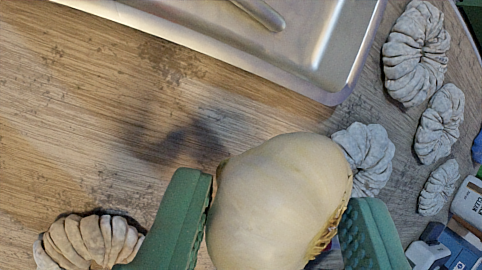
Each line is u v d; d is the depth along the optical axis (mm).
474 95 320
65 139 140
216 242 53
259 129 189
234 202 51
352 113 219
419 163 305
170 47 146
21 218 143
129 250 160
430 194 323
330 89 162
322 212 51
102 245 149
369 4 151
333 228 58
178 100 159
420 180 325
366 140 212
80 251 147
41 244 143
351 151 200
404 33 188
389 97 232
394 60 192
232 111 176
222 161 77
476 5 1335
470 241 2188
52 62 123
